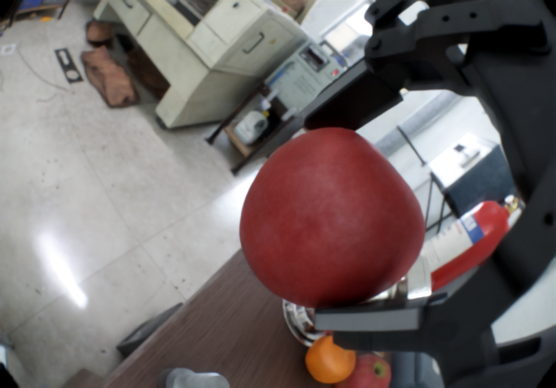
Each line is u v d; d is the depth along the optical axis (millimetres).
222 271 261
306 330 283
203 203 1392
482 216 504
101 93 1213
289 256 74
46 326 451
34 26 841
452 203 812
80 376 319
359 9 2923
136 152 1222
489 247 480
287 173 78
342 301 79
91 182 920
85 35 1312
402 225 69
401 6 67
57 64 993
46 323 458
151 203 1127
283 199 76
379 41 70
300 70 1419
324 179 72
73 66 1102
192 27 1072
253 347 223
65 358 435
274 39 1241
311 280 74
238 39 1029
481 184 715
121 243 893
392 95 86
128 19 1259
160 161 1323
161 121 1489
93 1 1565
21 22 690
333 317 67
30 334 371
